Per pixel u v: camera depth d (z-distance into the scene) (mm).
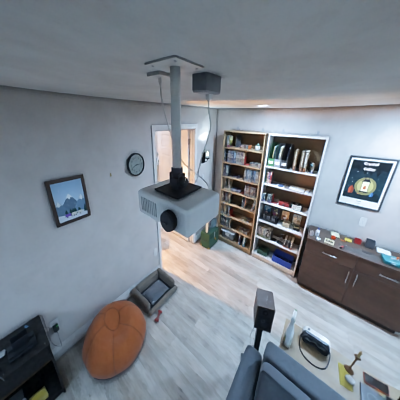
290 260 3284
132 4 281
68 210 1769
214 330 2293
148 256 2848
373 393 1212
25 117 1419
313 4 274
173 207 623
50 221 1687
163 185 758
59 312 1929
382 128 2212
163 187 737
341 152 2502
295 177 2926
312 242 2617
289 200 3074
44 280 1752
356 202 2522
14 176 1438
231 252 3638
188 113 2907
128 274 2590
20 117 1399
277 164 2825
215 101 1979
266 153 2880
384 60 533
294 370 1247
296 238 3151
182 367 1950
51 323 1885
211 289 2845
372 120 2248
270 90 1092
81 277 2037
